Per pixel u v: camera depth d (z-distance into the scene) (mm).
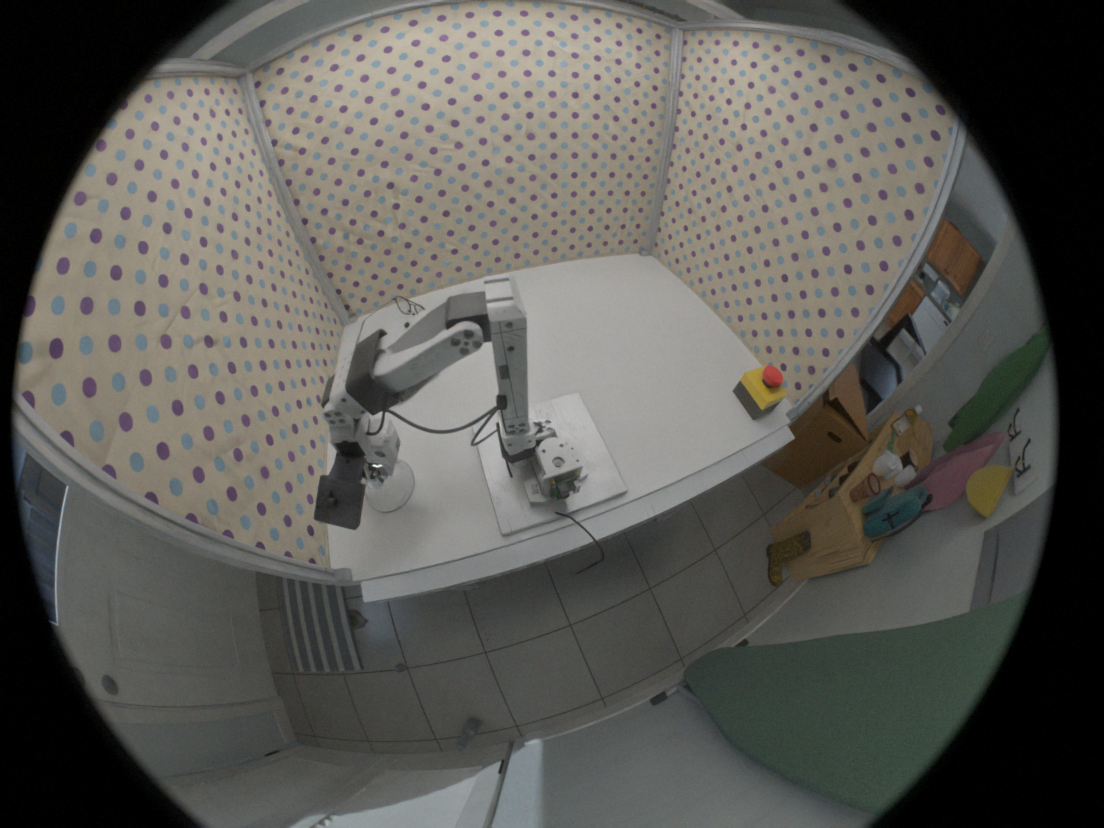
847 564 606
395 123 305
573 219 598
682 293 622
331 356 522
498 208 529
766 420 430
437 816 246
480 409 462
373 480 334
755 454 402
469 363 515
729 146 317
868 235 174
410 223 492
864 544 541
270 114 165
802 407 404
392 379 195
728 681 462
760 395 398
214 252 177
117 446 62
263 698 544
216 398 198
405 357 187
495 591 1008
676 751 354
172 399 132
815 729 137
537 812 260
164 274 104
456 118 336
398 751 608
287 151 248
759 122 225
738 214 397
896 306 1778
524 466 365
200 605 523
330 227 421
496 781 415
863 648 208
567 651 877
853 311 257
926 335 1399
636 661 834
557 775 406
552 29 196
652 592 975
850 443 762
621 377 486
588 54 251
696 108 314
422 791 357
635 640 880
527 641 904
